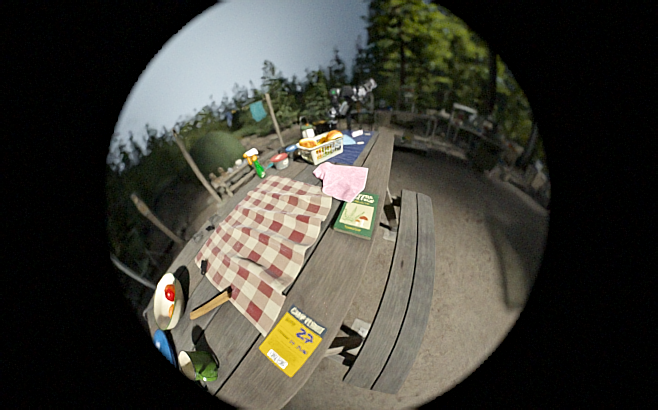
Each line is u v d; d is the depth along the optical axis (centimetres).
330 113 108.1
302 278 26.5
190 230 146.2
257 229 39.1
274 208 46.1
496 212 81.2
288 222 39.4
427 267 44.6
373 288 76.1
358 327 57.3
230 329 15.8
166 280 17.6
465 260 66.1
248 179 236.4
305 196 46.0
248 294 23.4
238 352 11.6
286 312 20.6
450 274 64.4
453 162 184.5
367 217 35.2
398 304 37.0
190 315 14.1
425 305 32.8
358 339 45.5
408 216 68.5
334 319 19.0
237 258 29.7
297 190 52.4
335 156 72.4
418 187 146.0
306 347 14.7
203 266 27.2
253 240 36.1
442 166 177.0
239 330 16.1
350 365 23.1
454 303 46.8
